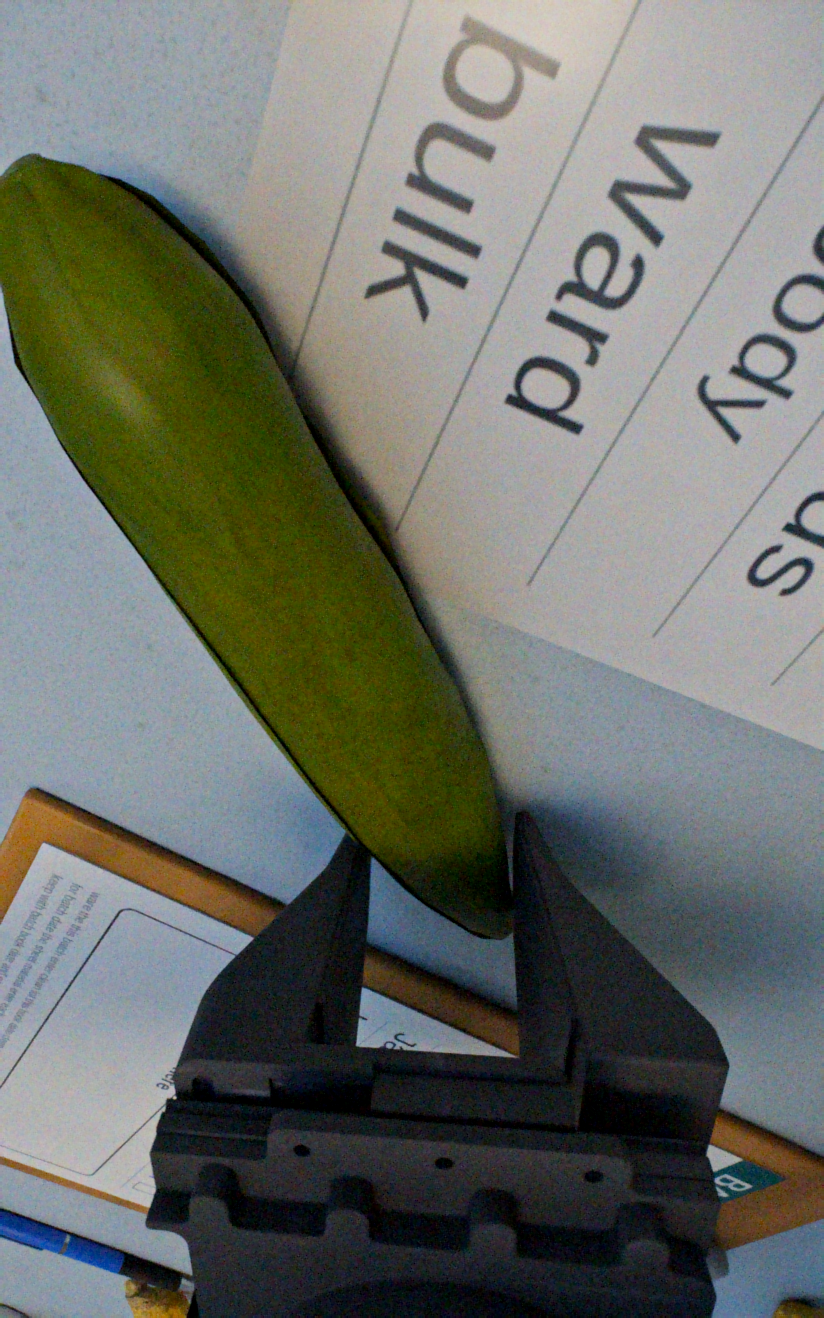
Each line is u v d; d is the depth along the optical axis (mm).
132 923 239
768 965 226
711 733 179
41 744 205
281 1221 123
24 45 118
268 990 144
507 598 164
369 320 135
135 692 191
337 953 155
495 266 128
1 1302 519
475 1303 118
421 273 130
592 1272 116
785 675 168
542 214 123
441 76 114
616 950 150
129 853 220
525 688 177
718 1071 126
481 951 237
